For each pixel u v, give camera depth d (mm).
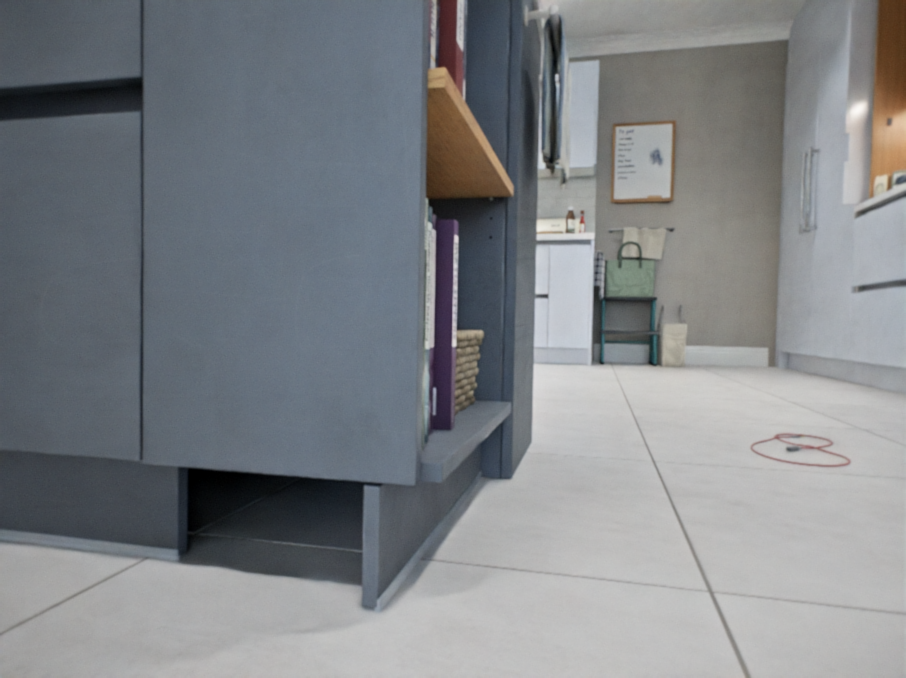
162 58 582
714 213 4448
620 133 4576
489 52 993
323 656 474
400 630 516
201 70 573
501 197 995
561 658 477
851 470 1148
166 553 658
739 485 1020
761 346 4399
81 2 602
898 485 1043
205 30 571
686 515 850
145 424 598
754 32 4323
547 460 1181
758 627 534
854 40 2987
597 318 4659
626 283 4392
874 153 2938
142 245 597
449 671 457
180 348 586
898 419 1841
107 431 608
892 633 529
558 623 533
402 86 528
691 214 4485
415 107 526
